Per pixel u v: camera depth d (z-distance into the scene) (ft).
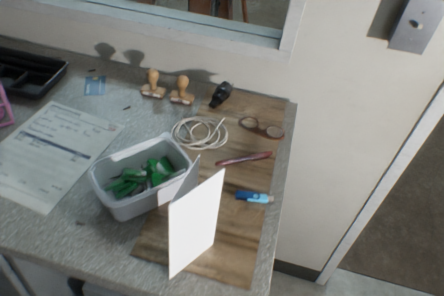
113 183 2.359
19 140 2.646
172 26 3.114
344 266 5.515
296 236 4.675
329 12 2.663
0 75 3.144
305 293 5.177
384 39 2.688
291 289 5.204
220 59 3.187
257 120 2.964
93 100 3.032
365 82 2.962
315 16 2.710
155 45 3.271
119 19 3.166
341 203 4.022
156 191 2.136
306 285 5.262
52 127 2.766
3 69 3.163
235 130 2.873
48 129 2.747
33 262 2.103
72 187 2.385
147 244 2.119
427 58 2.697
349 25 2.688
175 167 2.508
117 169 2.404
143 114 2.949
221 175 1.677
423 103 2.950
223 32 3.100
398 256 5.699
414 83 2.855
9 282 2.781
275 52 2.977
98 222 2.212
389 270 5.518
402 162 3.379
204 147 2.688
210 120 2.938
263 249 2.158
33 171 2.452
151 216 2.257
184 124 2.881
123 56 3.454
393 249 5.782
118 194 2.288
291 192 4.124
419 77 2.812
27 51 3.487
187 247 1.895
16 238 2.101
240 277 2.015
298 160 3.756
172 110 3.010
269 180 2.529
